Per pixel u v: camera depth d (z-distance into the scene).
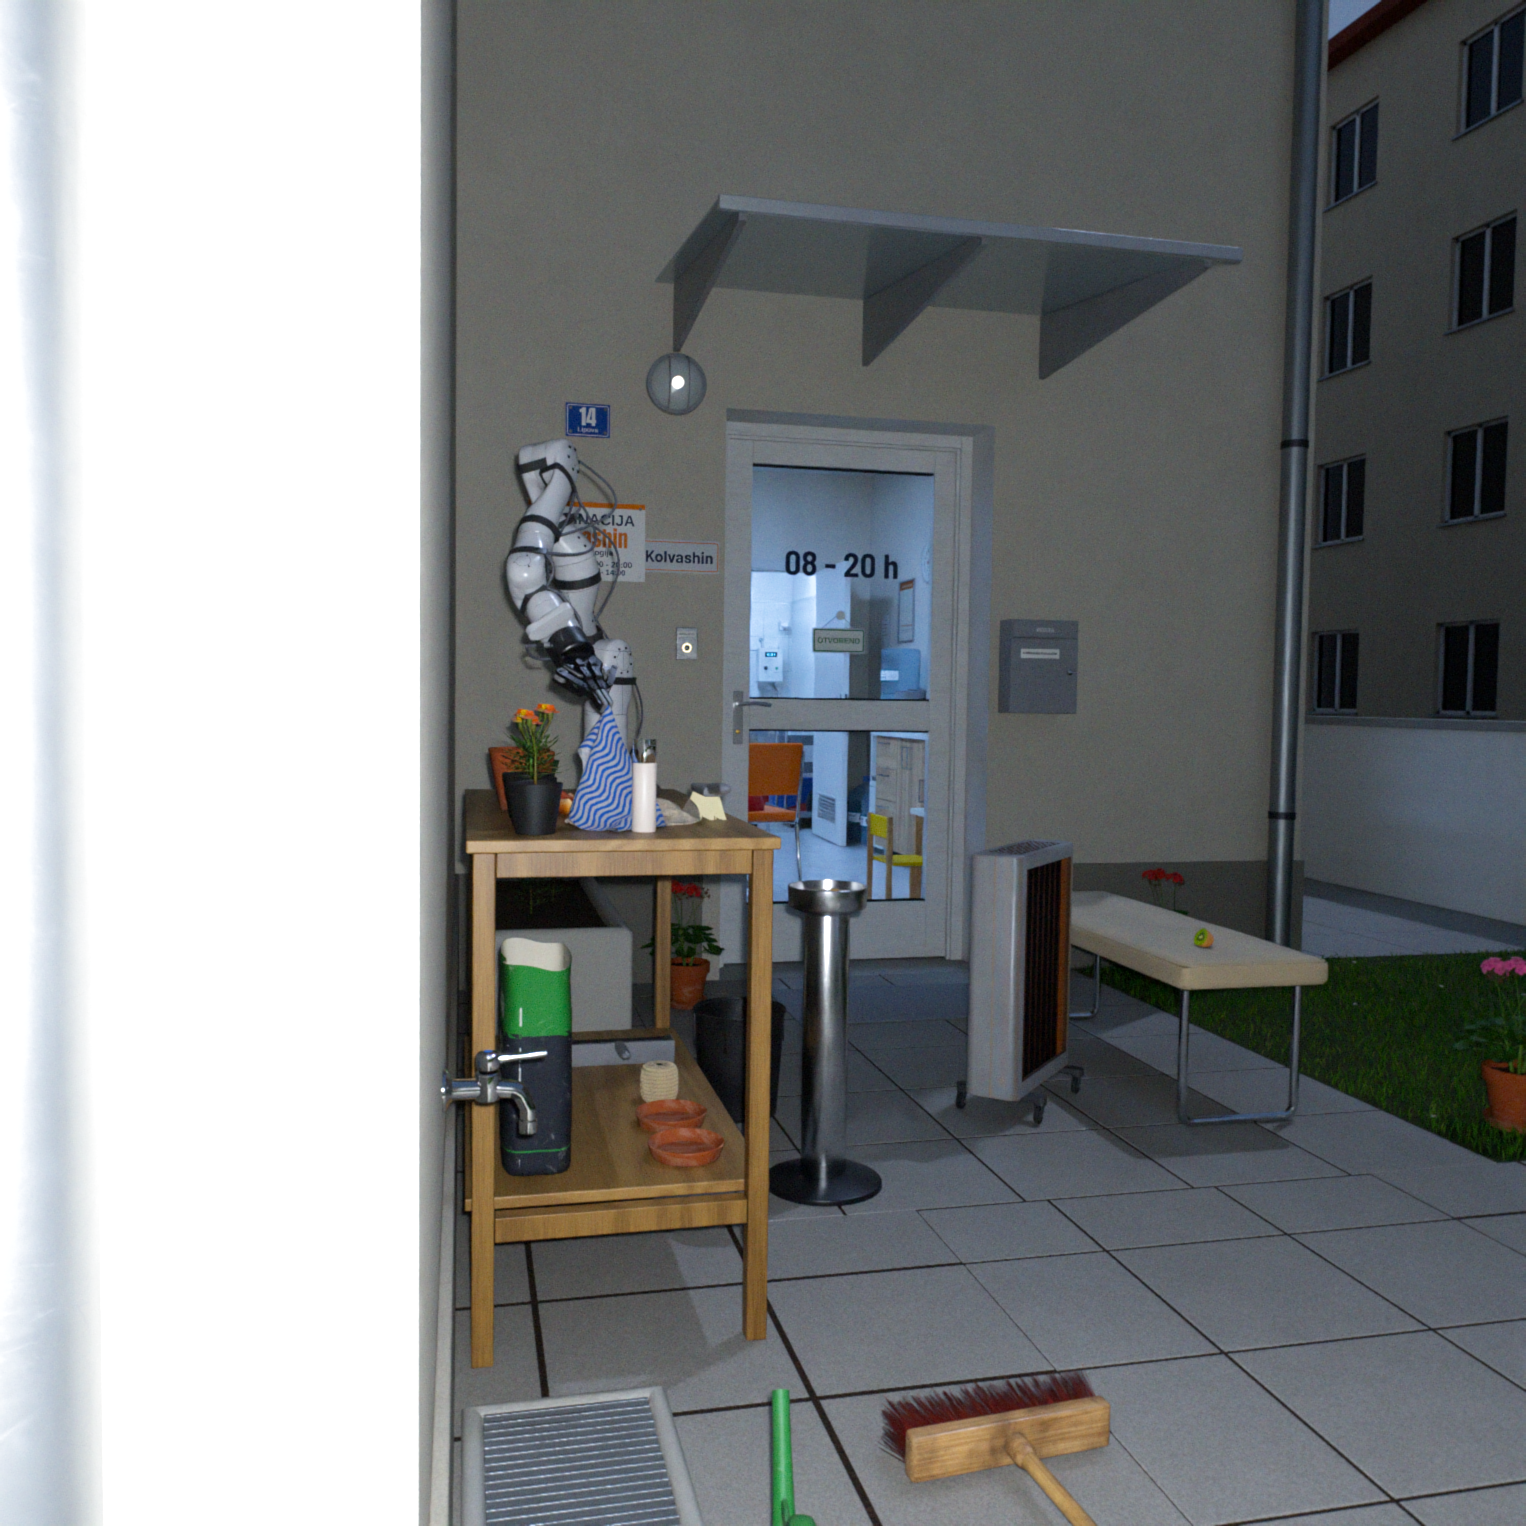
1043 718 5.110
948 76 4.887
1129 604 5.169
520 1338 2.139
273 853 0.709
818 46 4.769
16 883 0.581
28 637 0.580
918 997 4.600
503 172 4.539
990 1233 2.588
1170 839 5.264
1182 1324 2.220
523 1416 1.866
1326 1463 1.819
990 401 4.992
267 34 0.687
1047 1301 2.298
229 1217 0.713
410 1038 0.731
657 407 4.695
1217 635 5.265
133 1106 0.699
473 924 2.004
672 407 4.677
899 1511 1.698
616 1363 2.064
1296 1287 2.368
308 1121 0.720
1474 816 6.644
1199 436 5.200
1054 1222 2.647
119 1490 0.708
